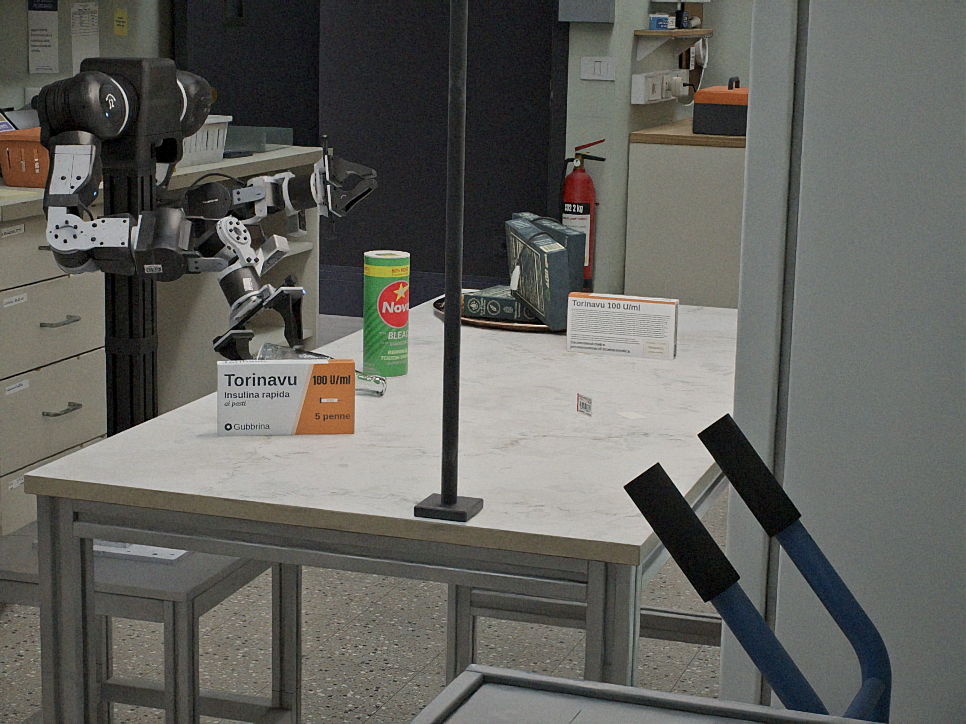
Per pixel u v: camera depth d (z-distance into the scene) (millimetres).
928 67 1737
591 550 1949
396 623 4109
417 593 4318
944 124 1742
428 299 7826
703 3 7257
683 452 2330
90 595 2208
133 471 2178
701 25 7258
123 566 2901
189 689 2816
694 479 2201
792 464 1846
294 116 6419
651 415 2532
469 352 2946
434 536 2003
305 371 2360
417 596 4296
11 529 4082
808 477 1843
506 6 7518
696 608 4256
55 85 2746
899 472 1813
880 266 1784
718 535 4840
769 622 1895
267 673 3789
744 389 1852
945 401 1786
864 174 1774
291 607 3194
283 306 2613
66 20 5223
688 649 3986
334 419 2379
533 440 2375
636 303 2922
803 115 1796
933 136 1747
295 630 3212
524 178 7620
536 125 7564
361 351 2934
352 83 7792
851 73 1761
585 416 2517
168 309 5136
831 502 1840
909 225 1768
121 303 2946
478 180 7686
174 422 2427
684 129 6621
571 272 3346
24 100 5059
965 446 1787
